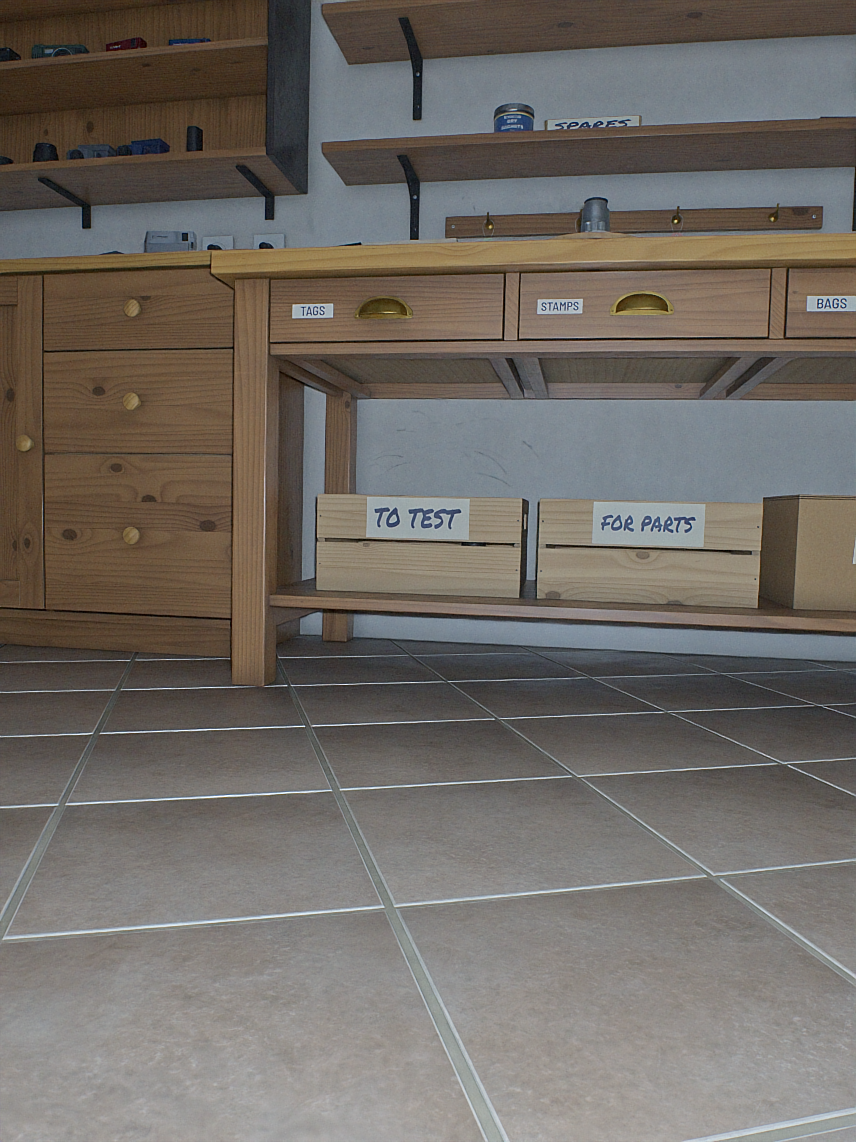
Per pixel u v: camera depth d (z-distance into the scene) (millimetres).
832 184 1941
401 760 1131
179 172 2028
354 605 1554
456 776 1068
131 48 2025
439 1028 545
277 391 1581
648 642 2080
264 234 2178
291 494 2130
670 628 2068
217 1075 490
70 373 1830
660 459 2055
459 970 612
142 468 1816
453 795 996
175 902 707
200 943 641
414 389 2074
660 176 2007
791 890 755
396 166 2009
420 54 2052
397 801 971
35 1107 457
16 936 642
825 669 1896
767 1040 534
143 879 749
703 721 1386
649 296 1387
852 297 1349
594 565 1594
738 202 1980
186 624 1846
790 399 1925
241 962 615
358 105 2121
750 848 852
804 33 1910
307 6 2094
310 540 2226
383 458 2176
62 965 603
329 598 1562
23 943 631
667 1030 544
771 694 1611
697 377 1820
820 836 887
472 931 671
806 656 2016
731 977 609
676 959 633
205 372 1775
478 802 974
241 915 687
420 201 2112
